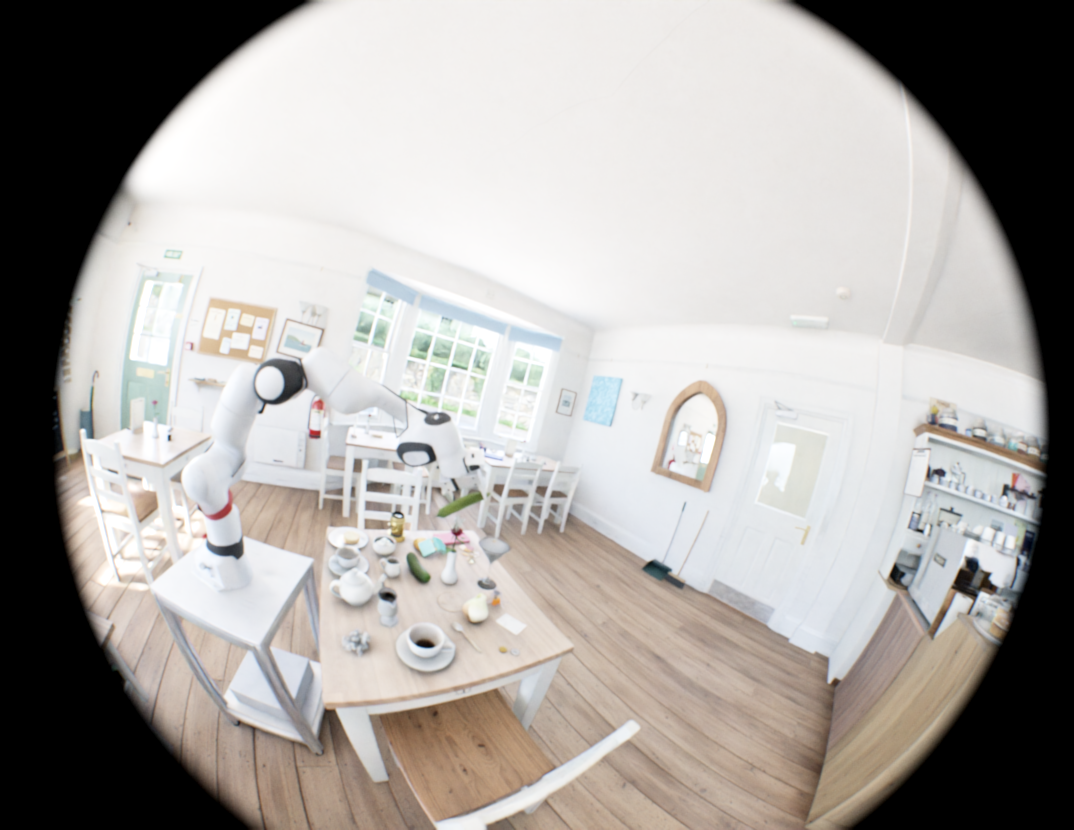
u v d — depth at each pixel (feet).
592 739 2.737
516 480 13.627
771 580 6.299
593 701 3.551
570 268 7.887
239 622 1.063
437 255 8.326
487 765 1.395
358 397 1.851
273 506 5.897
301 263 6.037
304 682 1.831
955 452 2.314
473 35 1.069
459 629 2.228
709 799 1.373
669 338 10.574
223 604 1.081
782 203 2.732
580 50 1.316
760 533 6.967
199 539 3.050
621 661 4.659
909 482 3.203
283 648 2.458
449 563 2.890
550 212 5.266
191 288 3.586
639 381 11.577
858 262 2.763
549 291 10.103
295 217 5.132
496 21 0.877
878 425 4.349
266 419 6.571
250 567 1.581
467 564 3.405
